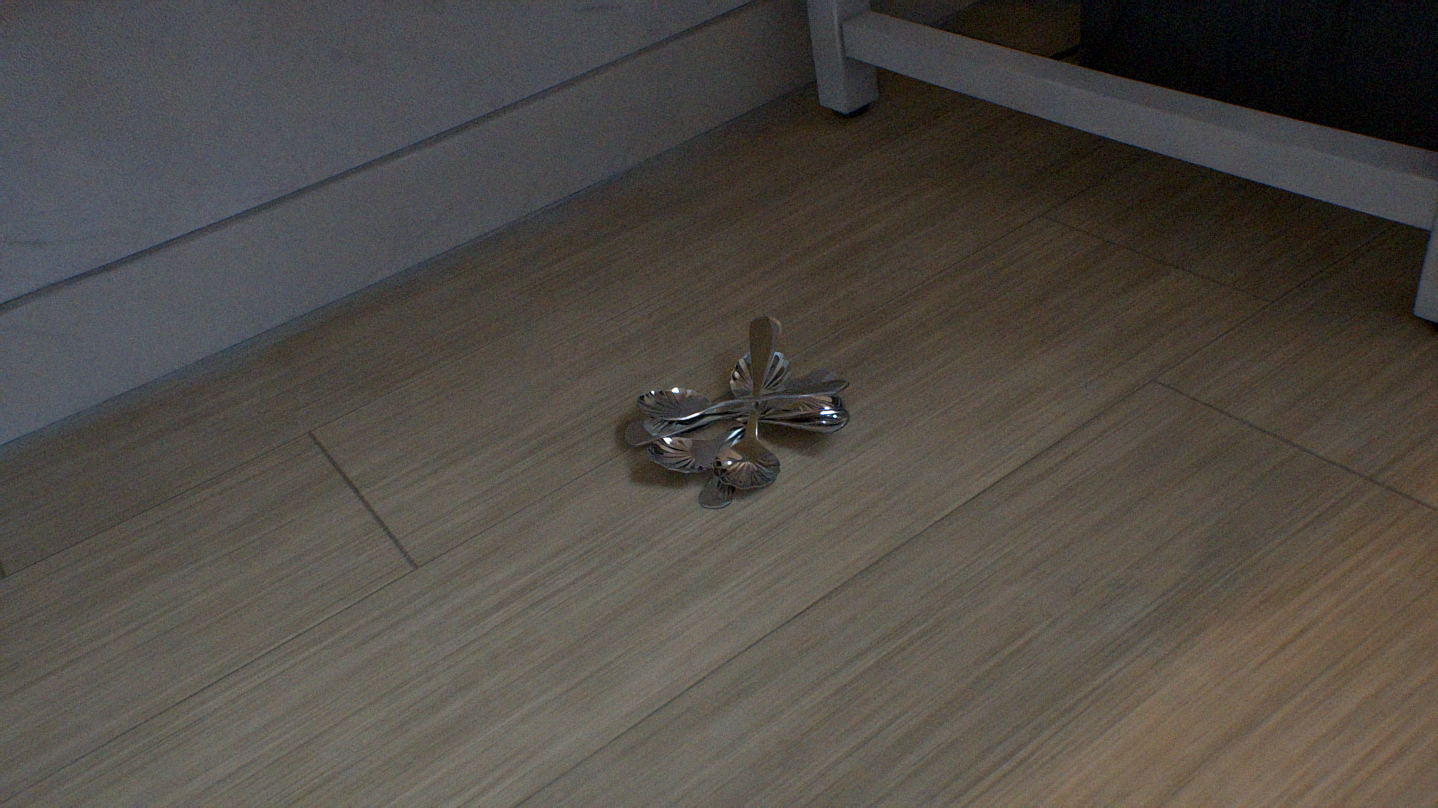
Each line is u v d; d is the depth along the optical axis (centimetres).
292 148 93.4
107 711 67.1
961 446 71.6
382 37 93.7
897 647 60.5
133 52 85.1
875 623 61.9
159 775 62.8
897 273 88.1
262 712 64.8
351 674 65.8
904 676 59.0
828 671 60.0
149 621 72.2
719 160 108.2
